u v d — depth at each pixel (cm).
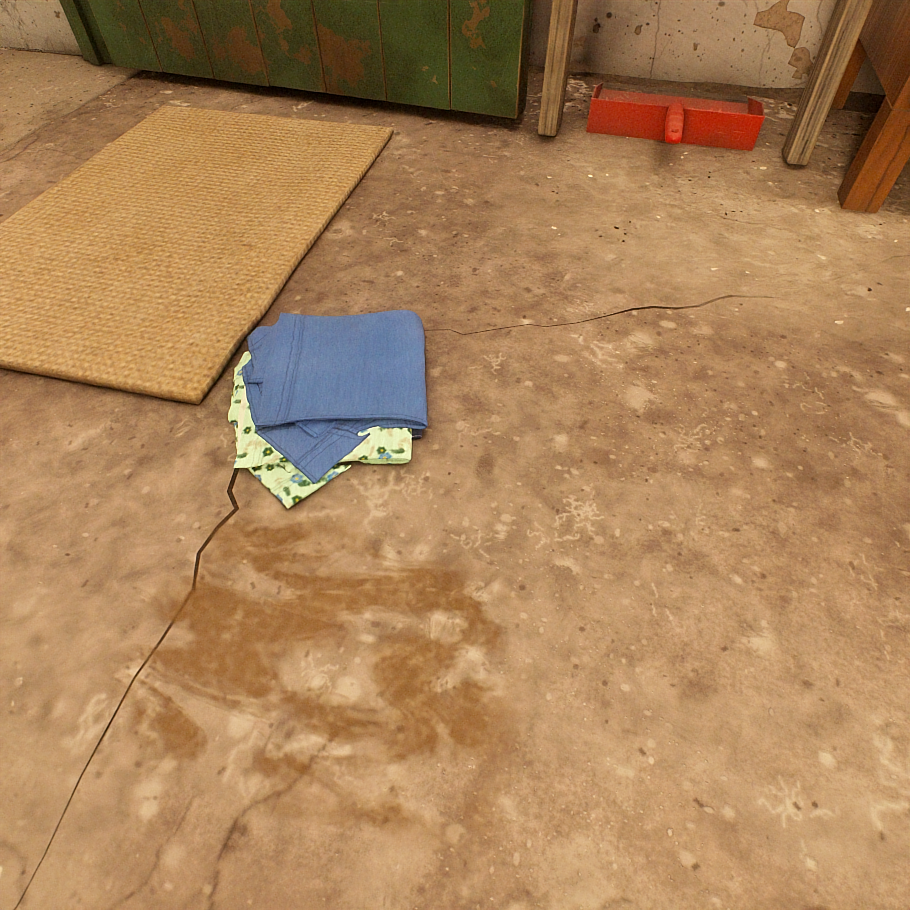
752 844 32.4
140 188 78.5
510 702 37.3
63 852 32.3
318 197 75.7
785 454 49.9
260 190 77.9
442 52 85.0
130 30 98.5
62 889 31.3
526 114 94.6
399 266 67.9
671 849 32.3
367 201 77.4
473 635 40.1
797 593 41.8
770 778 34.4
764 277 66.2
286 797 34.0
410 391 50.8
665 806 33.6
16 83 105.0
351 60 90.1
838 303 63.1
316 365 52.9
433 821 33.2
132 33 98.8
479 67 84.8
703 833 32.8
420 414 50.1
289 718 36.8
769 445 50.5
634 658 39.0
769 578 42.6
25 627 40.6
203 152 85.1
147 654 39.4
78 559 44.0
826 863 31.8
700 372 56.3
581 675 38.3
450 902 30.9
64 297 63.3
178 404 54.2
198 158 83.9
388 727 36.4
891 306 62.8
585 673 38.4
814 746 35.5
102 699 37.5
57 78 106.8
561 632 40.2
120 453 50.5
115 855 32.2
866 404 53.5
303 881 31.5
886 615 40.7
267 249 68.2
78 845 32.5
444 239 71.4
